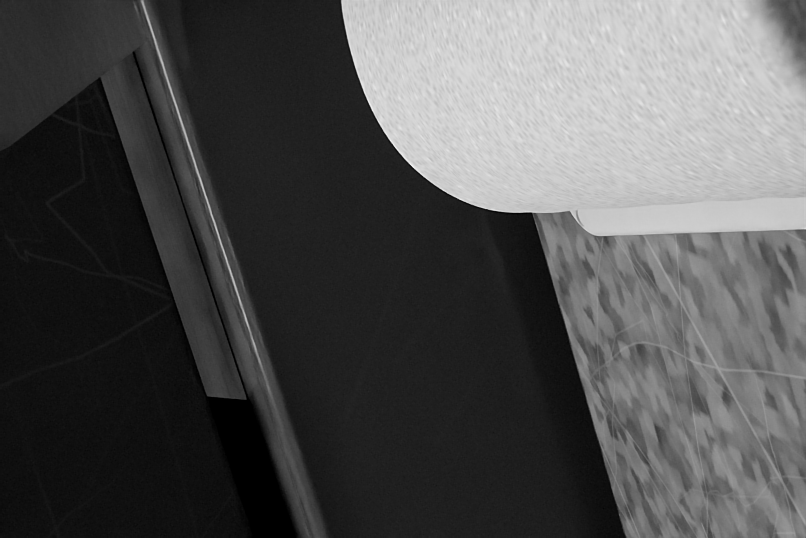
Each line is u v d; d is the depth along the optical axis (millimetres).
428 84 153
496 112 144
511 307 242
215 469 237
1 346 225
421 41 151
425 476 240
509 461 244
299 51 228
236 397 242
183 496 236
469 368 241
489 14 137
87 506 231
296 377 233
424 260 237
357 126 232
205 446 236
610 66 124
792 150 113
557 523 248
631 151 131
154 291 231
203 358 240
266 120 228
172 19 222
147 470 234
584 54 126
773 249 181
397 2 154
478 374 241
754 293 187
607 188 143
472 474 243
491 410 243
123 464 232
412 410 239
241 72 226
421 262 237
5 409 226
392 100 162
